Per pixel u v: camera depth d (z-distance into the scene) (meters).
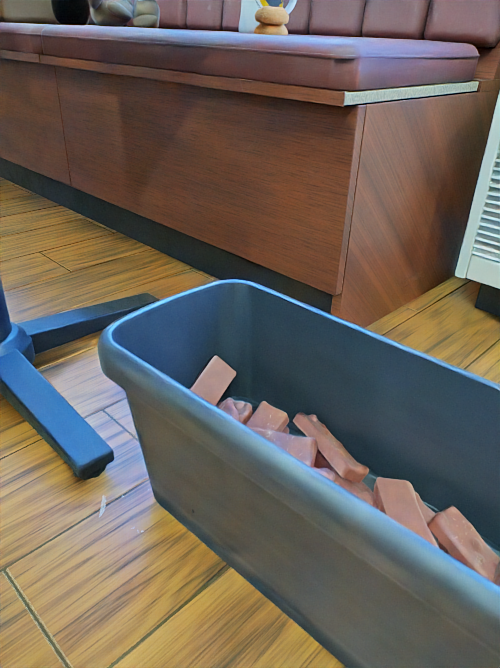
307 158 0.791
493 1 0.884
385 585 0.355
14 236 1.309
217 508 0.486
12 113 1.451
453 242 1.106
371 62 0.687
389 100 0.752
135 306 0.926
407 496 0.504
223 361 0.622
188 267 1.177
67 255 1.214
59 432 0.634
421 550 0.305
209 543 0.534
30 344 0.787
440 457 0.505
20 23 1.333
